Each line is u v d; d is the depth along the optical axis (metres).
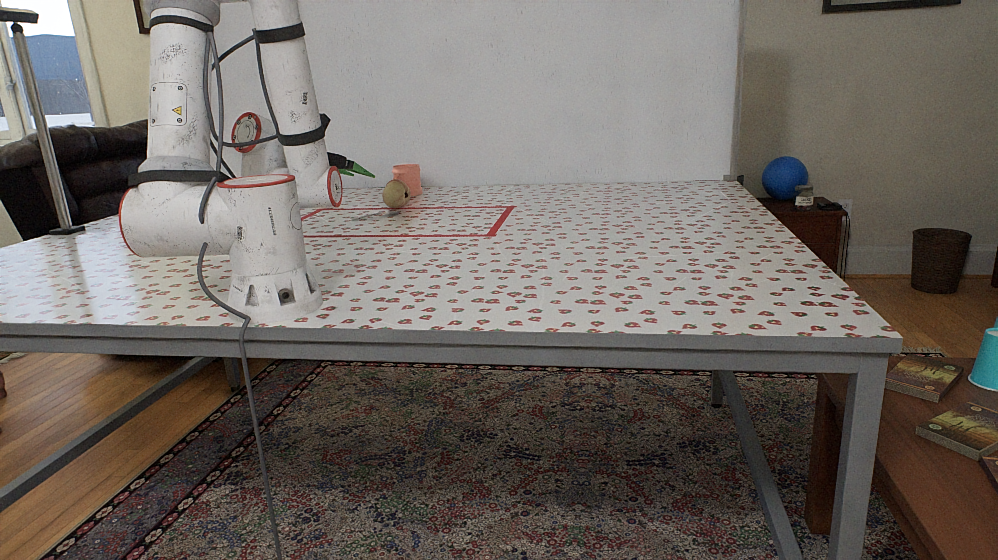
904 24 3.172
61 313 1.116
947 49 3.174
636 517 1.733
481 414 2.300
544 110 2.110
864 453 0.916
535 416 2.267
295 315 1.035
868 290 3.344
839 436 1.547
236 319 1.032
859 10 3.174
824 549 1.585
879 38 3.207
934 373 1.419
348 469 2.013
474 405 2.365
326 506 1.840
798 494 1.790
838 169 3.417
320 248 1.471
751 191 3.522
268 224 0.996
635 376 2.525
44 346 1.099
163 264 1.402
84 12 3.840
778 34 3.275
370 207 1.924
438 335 0.960
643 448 2.044
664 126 2.062
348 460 2.061
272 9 1.082
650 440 2.086
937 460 1.146
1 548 1.745
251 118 1.252
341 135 2.249
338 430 2.243
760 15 3.263
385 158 2.252
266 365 2.810
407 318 1.010
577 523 1.721
